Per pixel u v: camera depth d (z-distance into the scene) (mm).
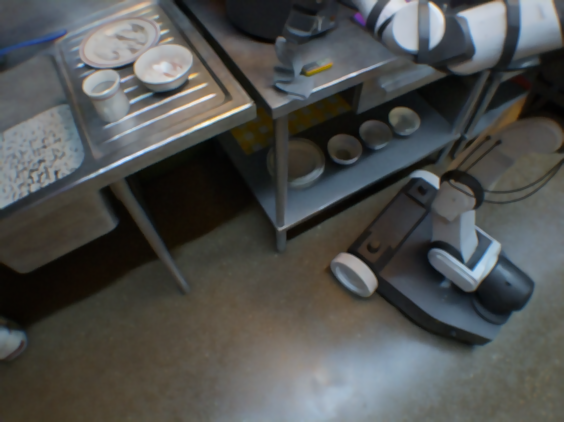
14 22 1005
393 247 1506
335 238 1742
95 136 882
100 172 824
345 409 1394
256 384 1444
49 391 1416
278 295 1617
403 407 1391
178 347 1514
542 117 772
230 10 1002
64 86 964
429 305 1413
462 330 1376
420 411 1381
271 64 971
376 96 1092
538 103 767
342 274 1604
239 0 936
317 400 1413
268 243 1733
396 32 550
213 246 1728
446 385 1424
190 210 1819
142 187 1885
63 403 1395
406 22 539
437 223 1314
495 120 993
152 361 1485
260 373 1464
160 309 1590
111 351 1502
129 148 854
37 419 1359
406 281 1461
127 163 846
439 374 1446
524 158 1958
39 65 1060
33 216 807
